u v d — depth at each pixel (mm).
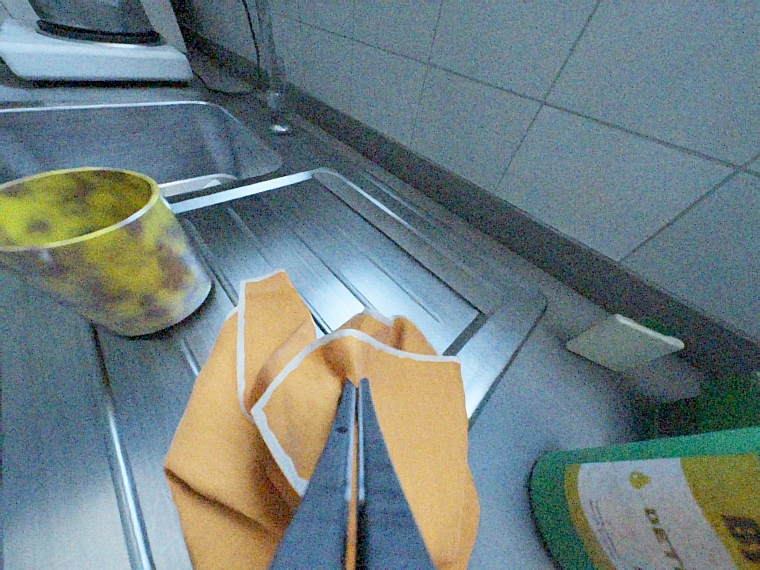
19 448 131
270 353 178
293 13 417
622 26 180
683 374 224
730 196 178
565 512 120
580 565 115
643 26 173
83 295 135
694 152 181
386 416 133
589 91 206
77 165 428
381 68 341
